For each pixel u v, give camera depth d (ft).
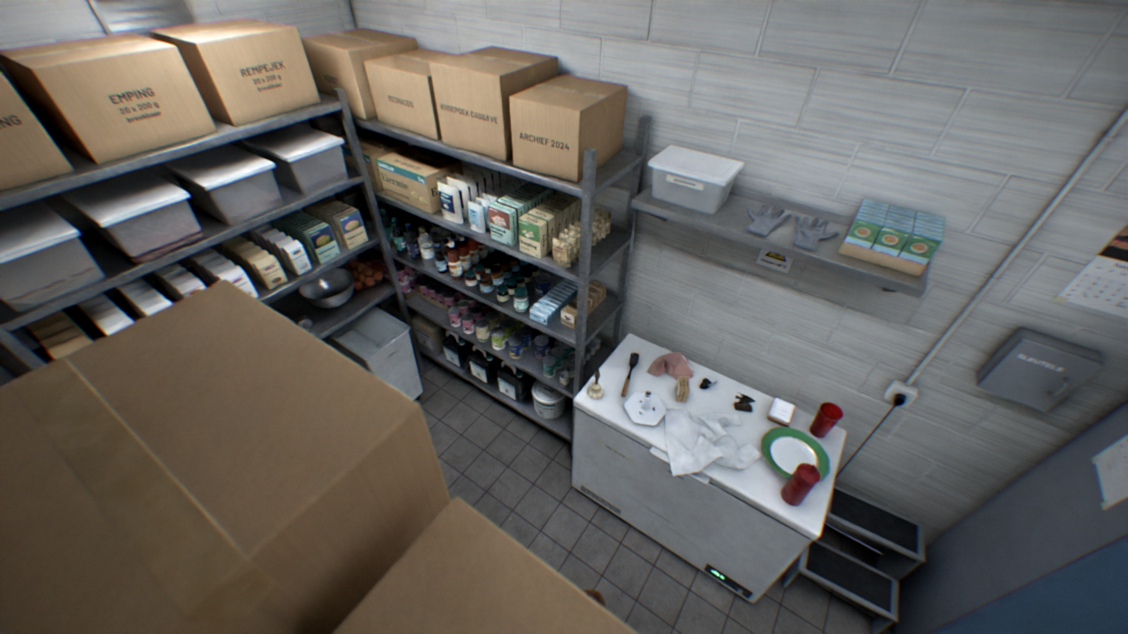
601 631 1.185
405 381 9.486
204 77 5.705
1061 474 5.133
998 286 4.835
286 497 1.180
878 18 4.230
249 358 1.549
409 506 1.581
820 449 6.189
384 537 1.522
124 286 6.399
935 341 5.506
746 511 5.999
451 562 1.309
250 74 5.920
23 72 4.692
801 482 5.358
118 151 5.168
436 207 7.629
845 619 7.195
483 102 5.673
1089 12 3.529
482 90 5.578
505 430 9.798
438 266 8.410
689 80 5.485
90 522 1.128
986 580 5.535
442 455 9.333
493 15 6.525
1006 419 5.524
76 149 5.293
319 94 7.143
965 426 5.860
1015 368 4.948
